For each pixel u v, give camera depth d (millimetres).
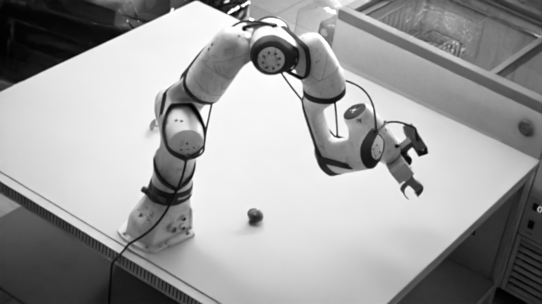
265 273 3214
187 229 3310
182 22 4344
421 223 3502
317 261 3287
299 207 3487
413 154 3810
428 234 3461
